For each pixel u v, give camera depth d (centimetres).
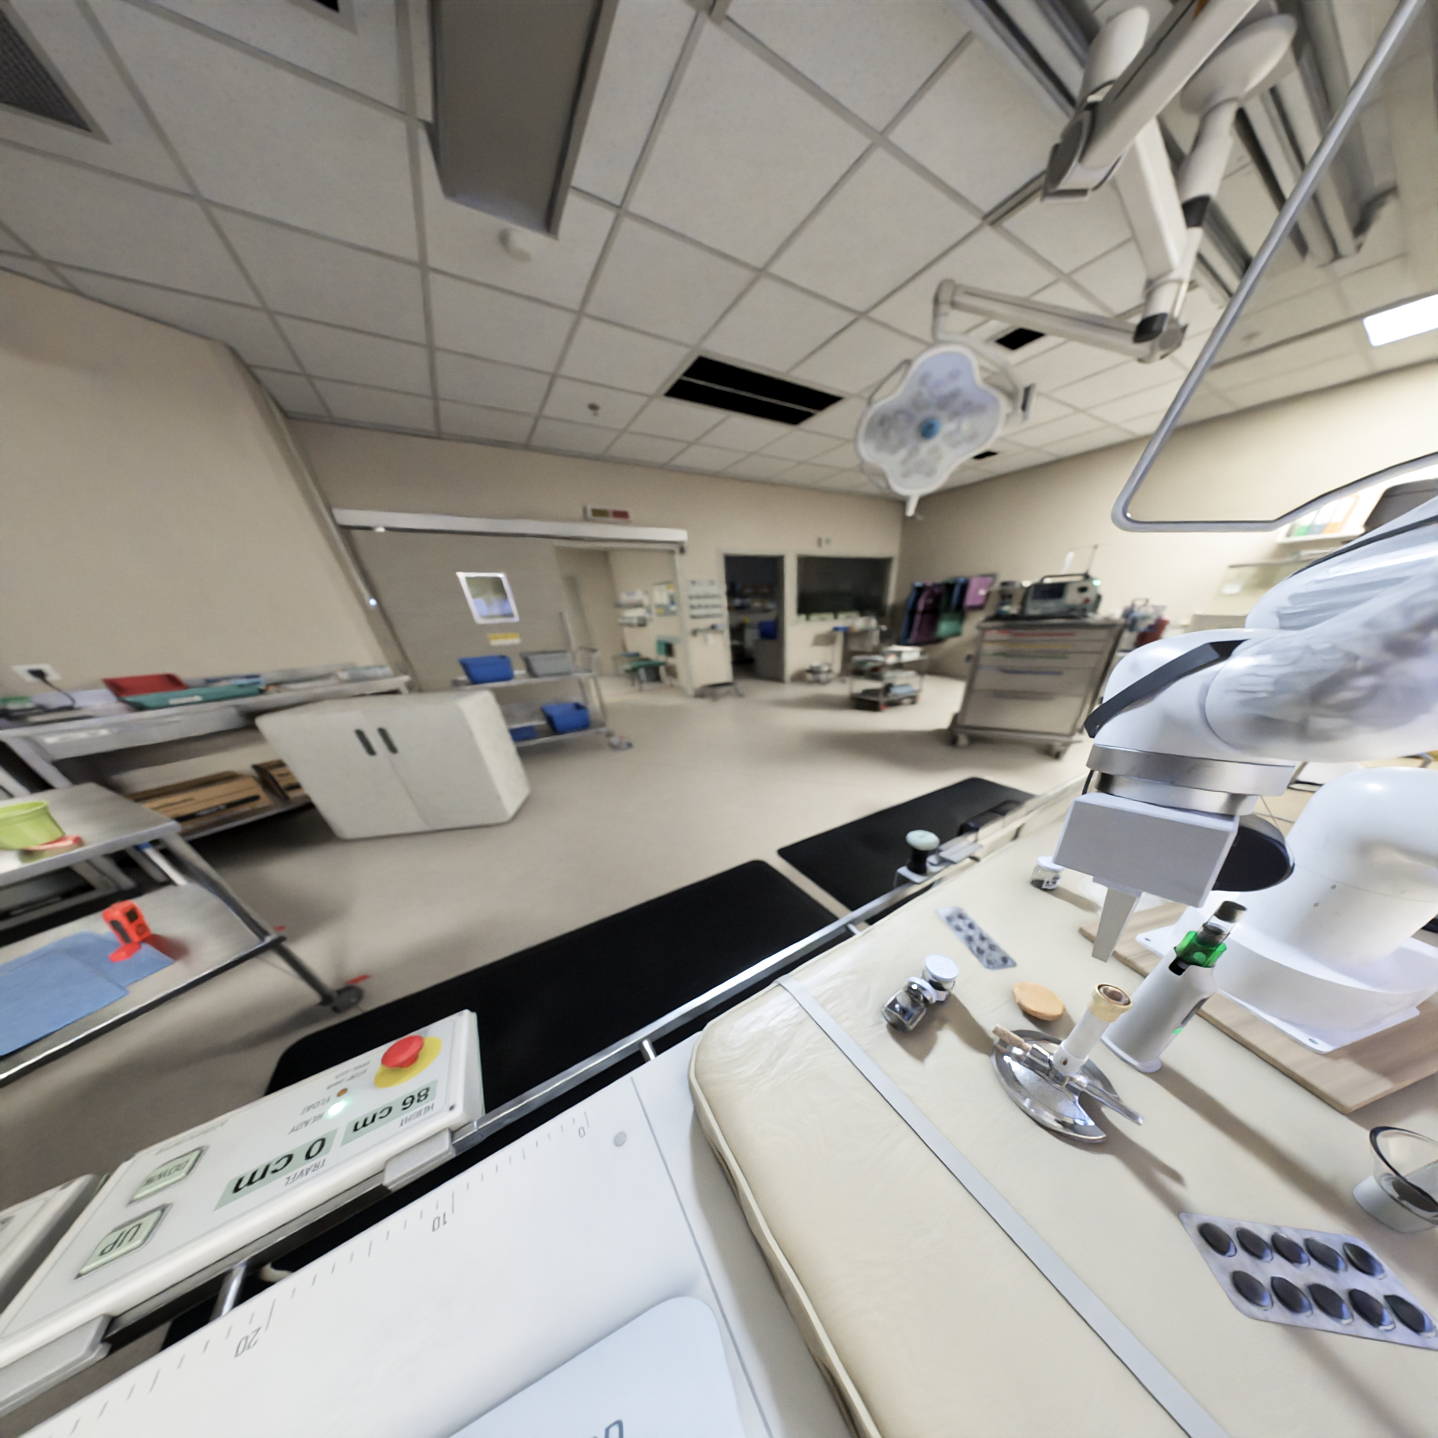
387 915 153.4
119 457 180.3
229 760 224.8
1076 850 21.9
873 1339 21.0
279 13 92.8
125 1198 32.2
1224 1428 18.4
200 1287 28.2
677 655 575.1
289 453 237.8
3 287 153.8
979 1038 35.1
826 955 44.9
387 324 190.3
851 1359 20.6
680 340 210.6
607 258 160.3
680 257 161.3
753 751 312.2
